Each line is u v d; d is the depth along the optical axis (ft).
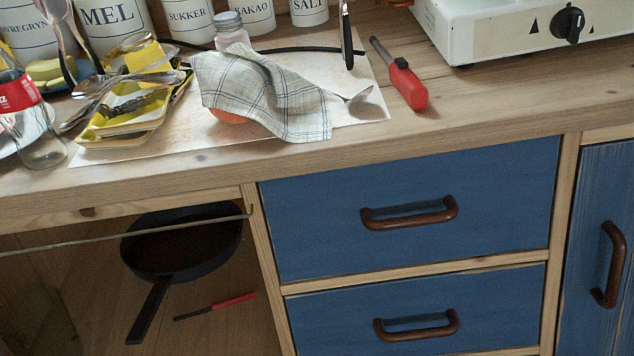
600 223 2.449
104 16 3.096
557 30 2.258
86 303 3.564
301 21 3.246
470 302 2.680
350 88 2.445
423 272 2.564
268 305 3.291
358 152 2.065
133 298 3.530
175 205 2.280
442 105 2.188
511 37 2.306
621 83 2.108
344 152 2.061
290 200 2.295
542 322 2.782
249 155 2.086
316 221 2.363
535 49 2.346
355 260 2.498
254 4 3.157
